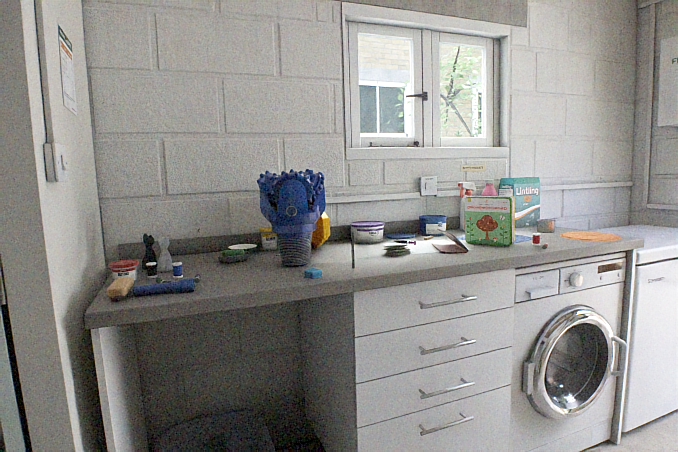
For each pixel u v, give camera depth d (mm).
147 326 1539
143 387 1558
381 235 1692
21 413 874
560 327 1469
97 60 1384
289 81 1641
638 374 1716
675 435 1750
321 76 1681
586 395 1590
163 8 1444
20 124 784
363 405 1220
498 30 1980
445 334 1304
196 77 1511
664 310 1735
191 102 1512
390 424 1264
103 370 943
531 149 2138
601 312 1611
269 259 1412
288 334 1752
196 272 1252
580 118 2251
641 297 1662
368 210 1828
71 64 1151
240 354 1687
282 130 1648
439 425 1337
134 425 1295
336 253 1481
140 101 1449
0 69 761
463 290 1311
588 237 1603
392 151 1838
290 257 1280
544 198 2211
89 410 1052
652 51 2274
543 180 2200
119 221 1467
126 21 1402
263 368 1729
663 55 2106
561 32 2135
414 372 1276
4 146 778
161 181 1507
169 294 1024
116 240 1470
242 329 1676
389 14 1761
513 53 2030
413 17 1804
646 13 2299
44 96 876
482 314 1351
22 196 799
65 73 1079
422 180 1882
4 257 798
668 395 1827
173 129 1500
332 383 1403
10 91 772
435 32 1921
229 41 1536
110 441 965
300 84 1654
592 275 1560
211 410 1666
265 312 1704
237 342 1679
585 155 2294
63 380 861
